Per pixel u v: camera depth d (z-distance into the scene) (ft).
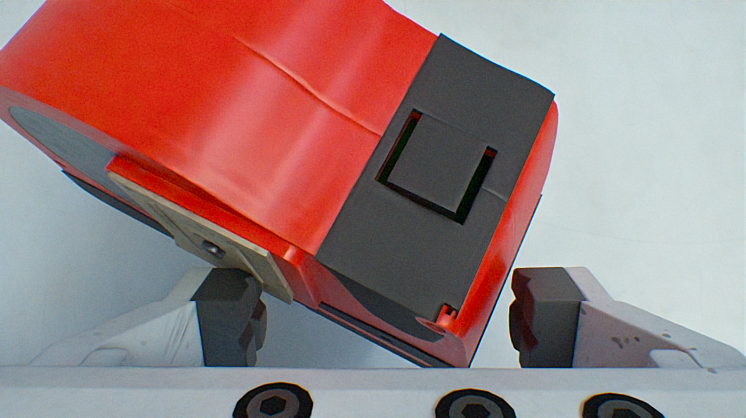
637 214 0.681
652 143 0.694
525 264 0.671
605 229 0.678
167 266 0.670
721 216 0.681
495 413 0.174
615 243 0.675
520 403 0.181
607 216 0.680
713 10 0.721
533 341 0.325
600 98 0.703
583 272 0.343
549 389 0.187
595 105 0.701
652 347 0.269
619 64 0.710
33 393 0.188
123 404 0.183
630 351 0.282
